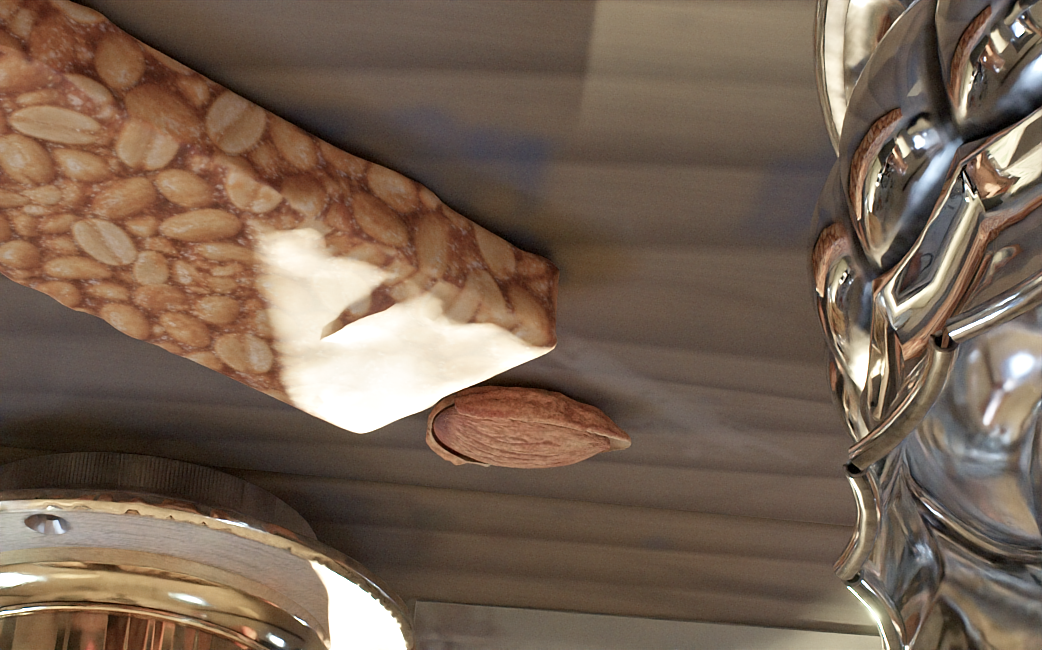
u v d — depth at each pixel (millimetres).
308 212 313
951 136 244
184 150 303
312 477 410
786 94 310
